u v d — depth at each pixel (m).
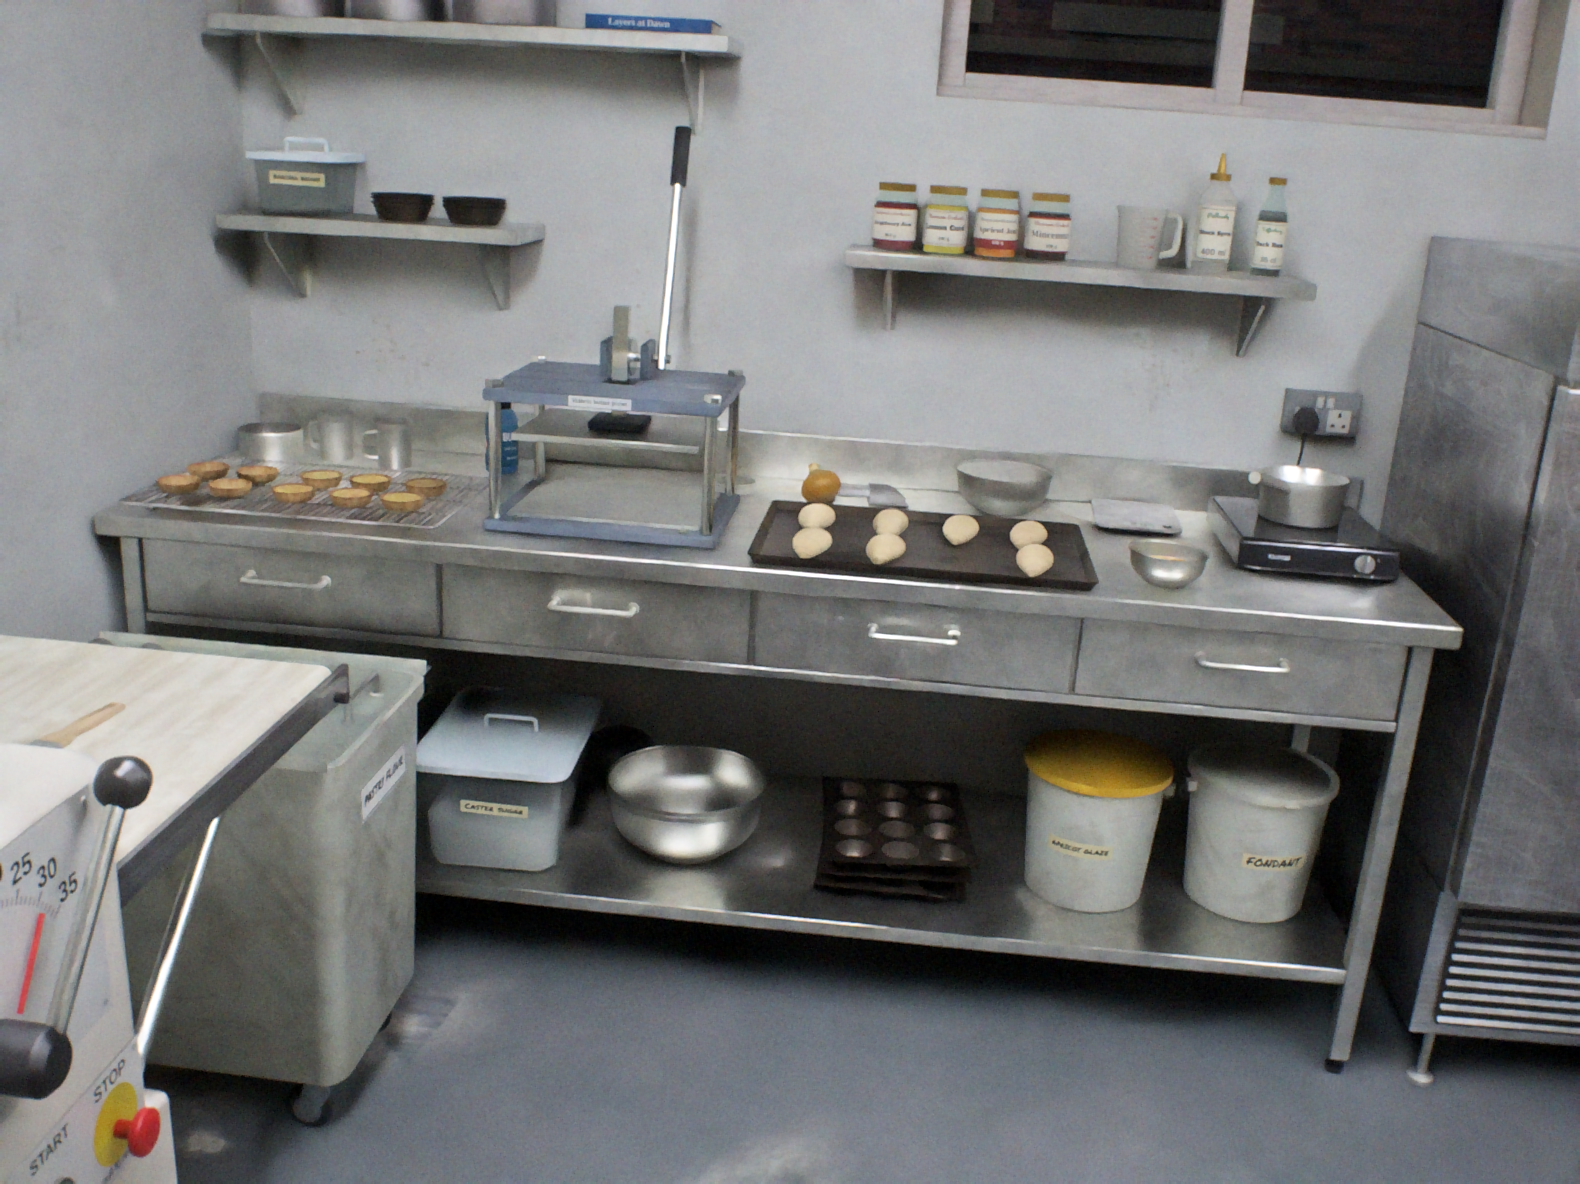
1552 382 2.234
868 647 2.526
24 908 1.033
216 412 3.033
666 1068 2.597
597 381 2.643
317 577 2.588
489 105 2.968
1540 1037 2.580
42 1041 0.992
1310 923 2.783
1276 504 2.719
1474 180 2.826
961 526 2.691
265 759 1.711
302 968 2.232
